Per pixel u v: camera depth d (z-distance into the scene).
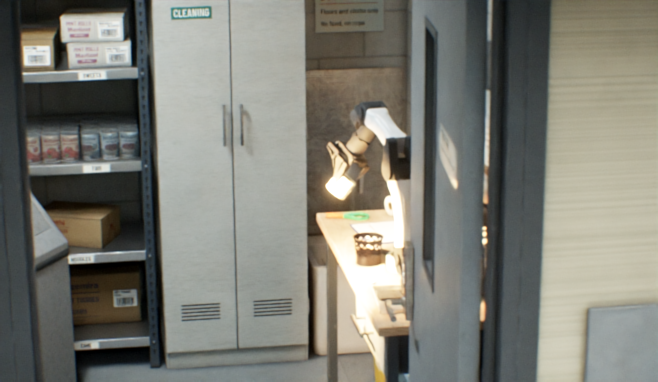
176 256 5.965
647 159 2.909
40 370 2.848
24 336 2.779
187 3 5.682
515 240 2.896
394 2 6.336
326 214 5.123
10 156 2.677
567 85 2.836
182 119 5.809
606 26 2.816
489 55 2.917
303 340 6.165
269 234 6.007
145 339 6.091
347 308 6.212
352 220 5.098
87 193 6.342
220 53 5.761
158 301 6.537
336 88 6.393
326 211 6.545
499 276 2.943
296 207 5.994
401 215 4.282
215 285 6.029
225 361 6.151
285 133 5.898
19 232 2.720
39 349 2.836
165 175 5.862
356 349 6.275
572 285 2.959
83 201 6.349
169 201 5.895
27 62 5.717
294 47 5.805
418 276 3.827
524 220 2.888
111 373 6.074
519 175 2.859
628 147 2.895
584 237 2.934
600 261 2.955
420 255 3.772
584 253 2.944
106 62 5.792
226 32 5.741
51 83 6.180
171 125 5.809
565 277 2.951
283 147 5.913
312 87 6.374
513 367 2.975
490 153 2.913
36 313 2.814
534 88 2.814
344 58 6.369
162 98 5.772
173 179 5.872
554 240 2.924
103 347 6.069
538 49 2.793
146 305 6.450
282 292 6.088
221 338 6.100
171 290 6.003
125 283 6.205
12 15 2.646
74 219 6.002
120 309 6.234
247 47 5.772
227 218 5.957
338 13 6.301
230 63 6.115
